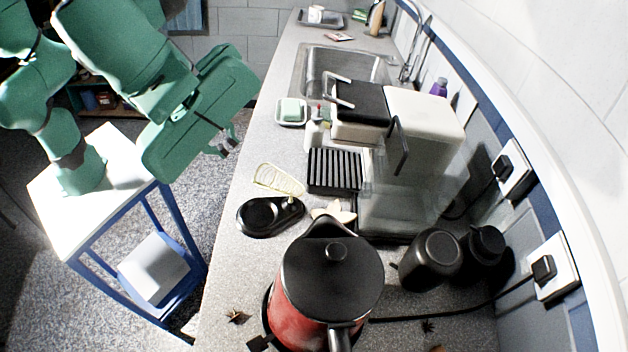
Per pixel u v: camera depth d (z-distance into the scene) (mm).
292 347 373
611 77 238
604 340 186
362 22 1550
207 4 1613
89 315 1070
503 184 479
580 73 304
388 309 483
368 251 316
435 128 474
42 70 376
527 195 451
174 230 1502
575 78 318
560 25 330
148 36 241
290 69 1013
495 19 537
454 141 484
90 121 2027
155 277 1070
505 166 449
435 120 488
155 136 310
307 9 1532
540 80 411
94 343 984
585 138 307
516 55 478
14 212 1310
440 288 518
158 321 1020
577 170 325
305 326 288
